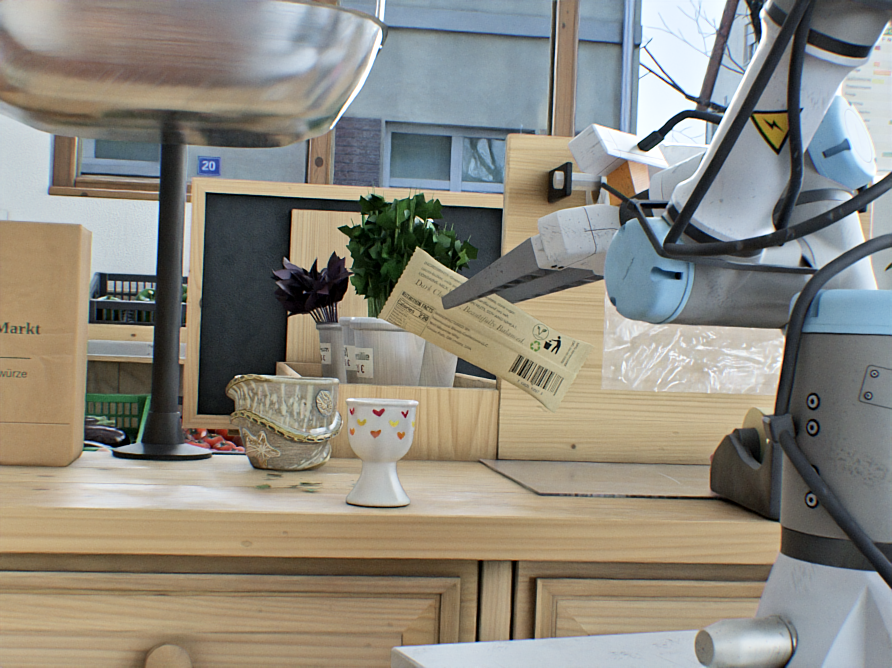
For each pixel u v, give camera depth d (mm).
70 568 899
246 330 2216
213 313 2208
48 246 1111
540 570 947
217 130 1039
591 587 946
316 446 1157
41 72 932
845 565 608
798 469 617
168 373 1233
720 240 772
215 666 906
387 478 940
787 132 739
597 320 1333
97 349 3409
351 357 1665
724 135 759
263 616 915
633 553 925
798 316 624
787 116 728
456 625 930
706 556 933
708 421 1350
